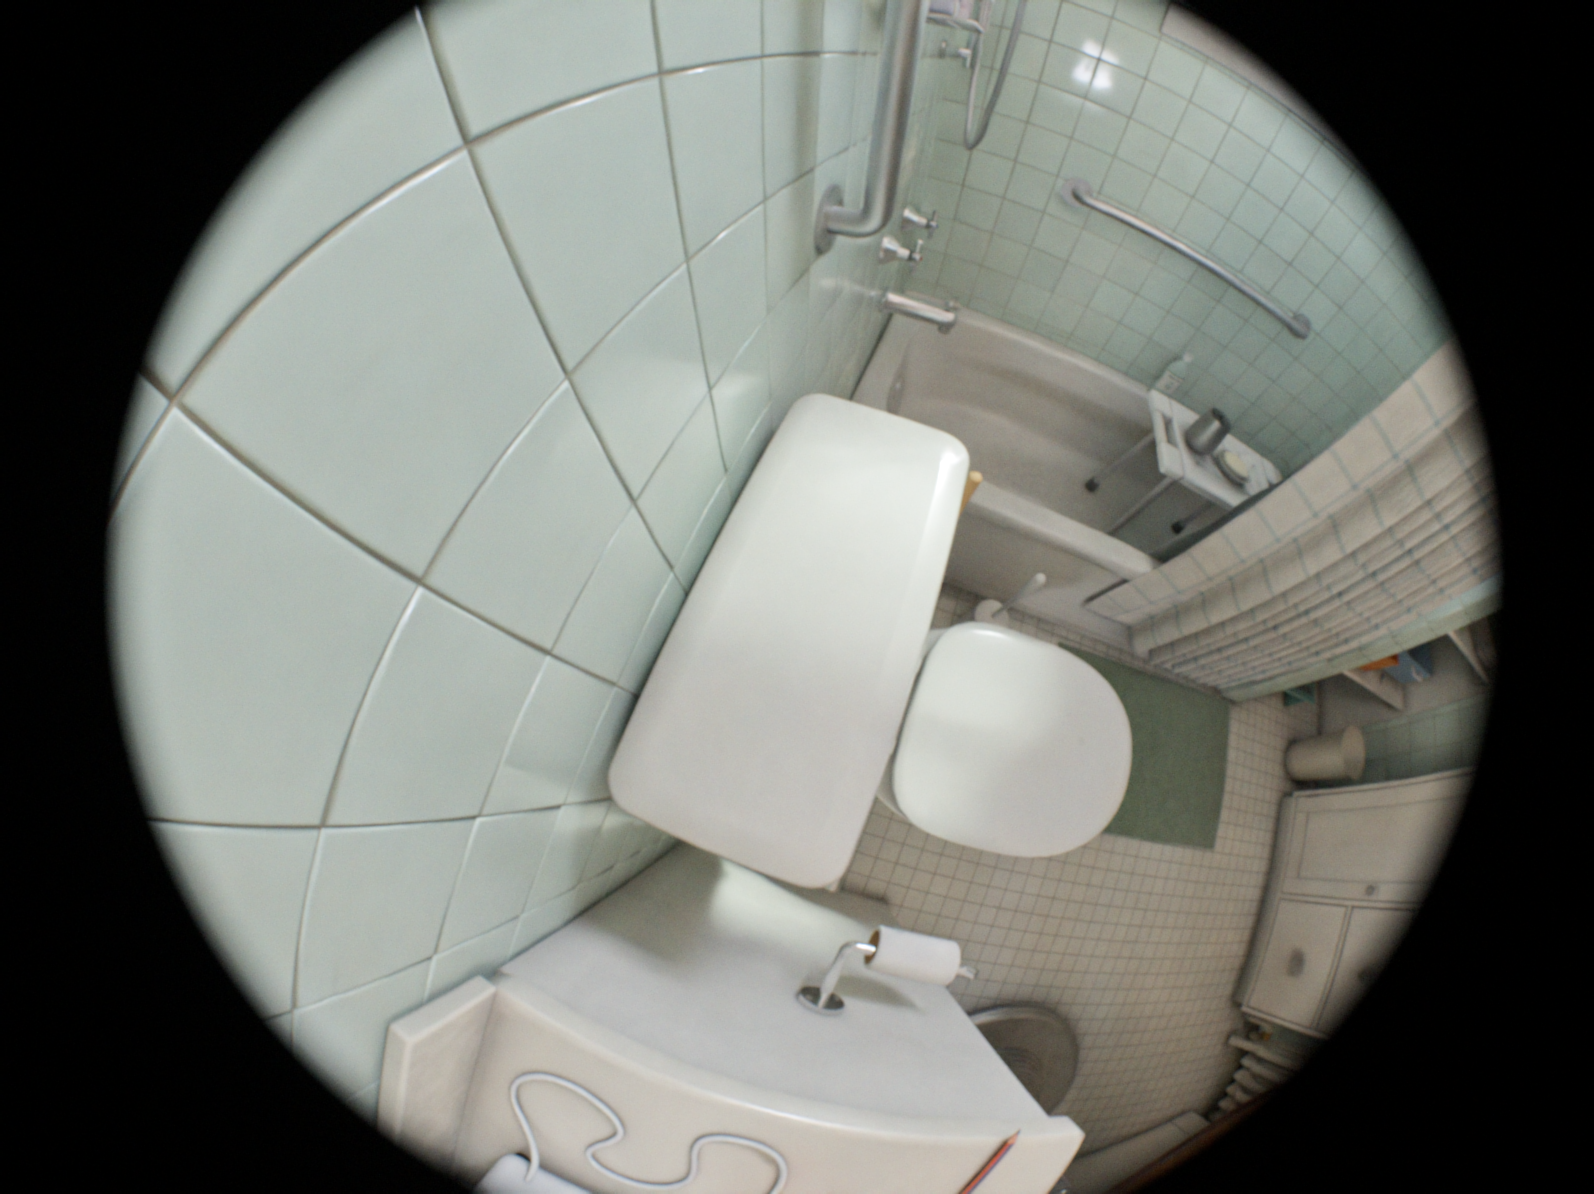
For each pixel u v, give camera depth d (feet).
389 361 0.288
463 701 0.552
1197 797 3.147
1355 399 2.064
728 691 1.119
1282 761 3.232
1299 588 1.744
